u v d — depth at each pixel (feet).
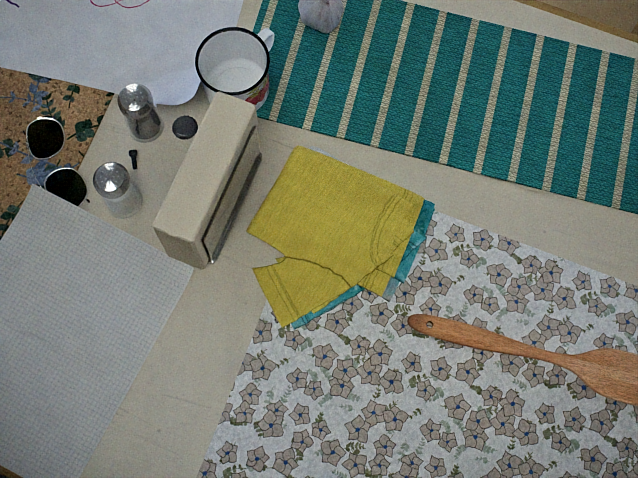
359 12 4.072
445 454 3.460
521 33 4.074
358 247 3.627
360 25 4.051
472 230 3.760
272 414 3.479
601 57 4.053
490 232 3.761
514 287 3.688
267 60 3.683
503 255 3.731
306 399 3.504
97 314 3.585
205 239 3.397
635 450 3.496
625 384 3.561
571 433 3.508
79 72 3.912
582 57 4.048
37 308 3.580
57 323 3.567
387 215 3.679
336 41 4.019
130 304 3.604
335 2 3.931
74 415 3.455
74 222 3.689
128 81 3.918
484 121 3.924
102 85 3.896
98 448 3.422
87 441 3.427
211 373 3.533
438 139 3.887
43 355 3.524
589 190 3.841
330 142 3.873
